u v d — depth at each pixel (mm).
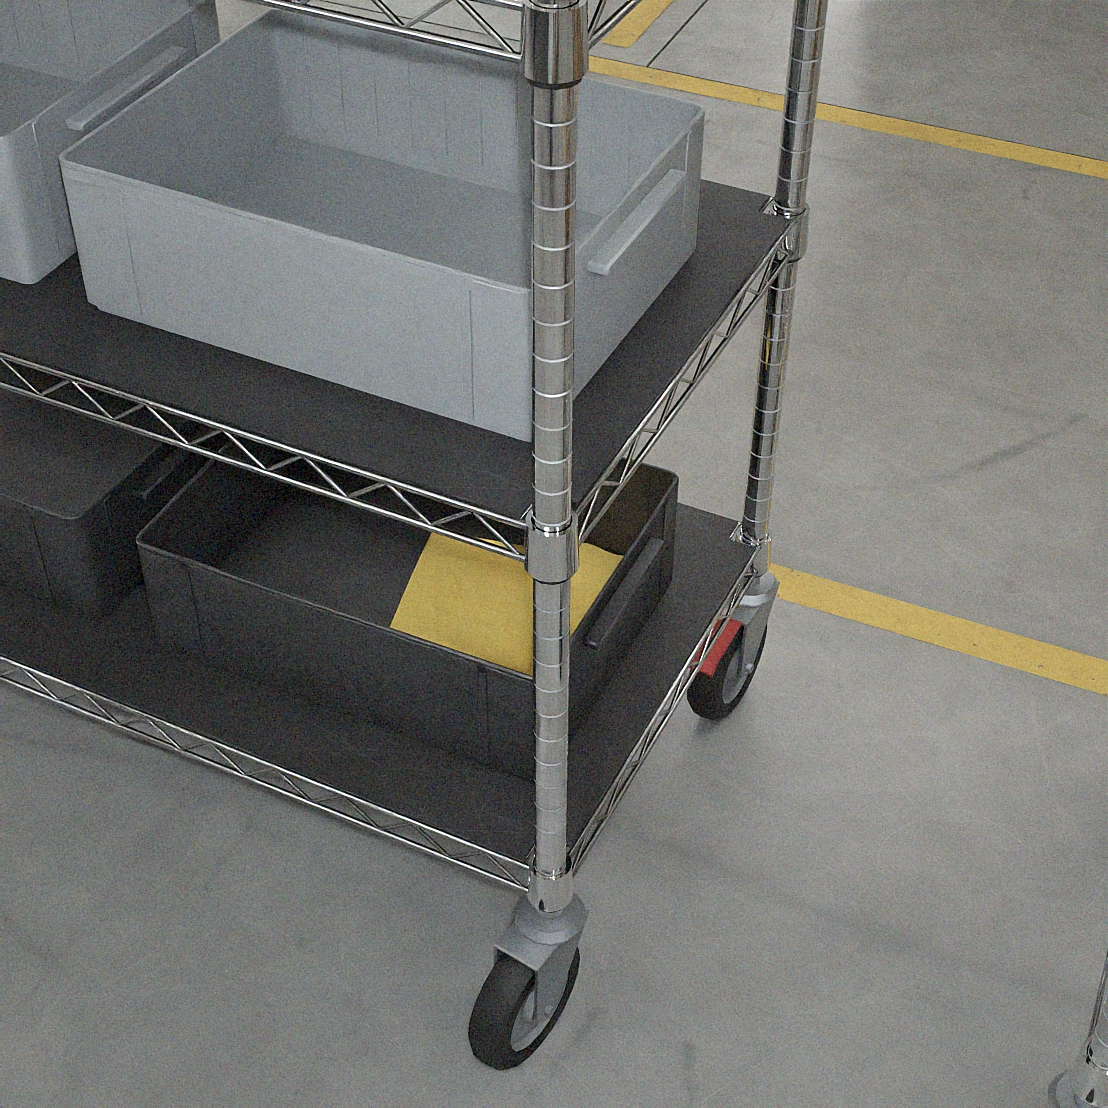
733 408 2129
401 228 1364
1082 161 2587
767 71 2802
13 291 1317
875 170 2566
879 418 2115
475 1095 1429
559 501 1100
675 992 1504
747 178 2547
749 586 1642
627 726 1462
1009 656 1810
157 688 1492
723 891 1584
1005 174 2559
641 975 1516
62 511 1648
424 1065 1449
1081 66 2820
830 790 1674
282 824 1640
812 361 2204
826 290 2326
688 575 1602
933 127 2663
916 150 2611
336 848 1619
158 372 1240
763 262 1356
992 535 1955
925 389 2160
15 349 1260
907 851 1619
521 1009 1405
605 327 1219
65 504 1656
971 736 1727
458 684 1371
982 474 2036
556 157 939
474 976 1515
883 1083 1439
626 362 1252
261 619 1432
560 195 955
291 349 1223
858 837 1632
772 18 2949
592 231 1147
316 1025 1477
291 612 1408
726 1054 1458
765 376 1516
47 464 1701
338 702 1456
